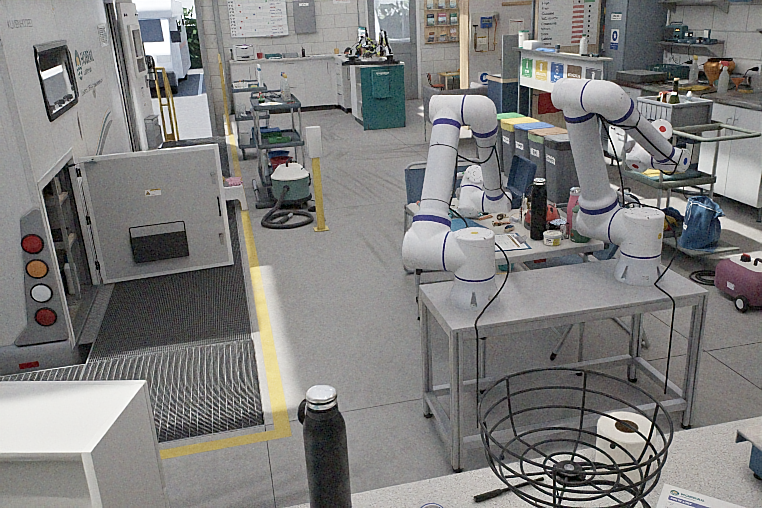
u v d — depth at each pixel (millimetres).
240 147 8520
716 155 4657
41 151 3853
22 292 3797
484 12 9371
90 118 5393
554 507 771
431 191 2792
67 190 4687
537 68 7020
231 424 3189
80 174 4631
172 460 2955
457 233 2704
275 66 11881
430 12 12636
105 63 6482
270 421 3192
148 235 4829
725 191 5754
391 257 5144
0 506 1847
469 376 3485
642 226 2792
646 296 2755
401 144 9123
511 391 3337
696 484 1324
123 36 7690
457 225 3484
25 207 3659
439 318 2717
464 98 2857
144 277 4947
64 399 1988
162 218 4854
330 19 12290
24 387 2064
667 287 2828
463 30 9579
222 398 3405
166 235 4867
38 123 3868
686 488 1314
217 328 4167
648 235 2799
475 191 3324
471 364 3597
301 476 2812
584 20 7451
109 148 6081
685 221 4532
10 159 3568
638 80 6777
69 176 4594
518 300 2774
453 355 2598
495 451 2906
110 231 4773
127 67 7802
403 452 2928
